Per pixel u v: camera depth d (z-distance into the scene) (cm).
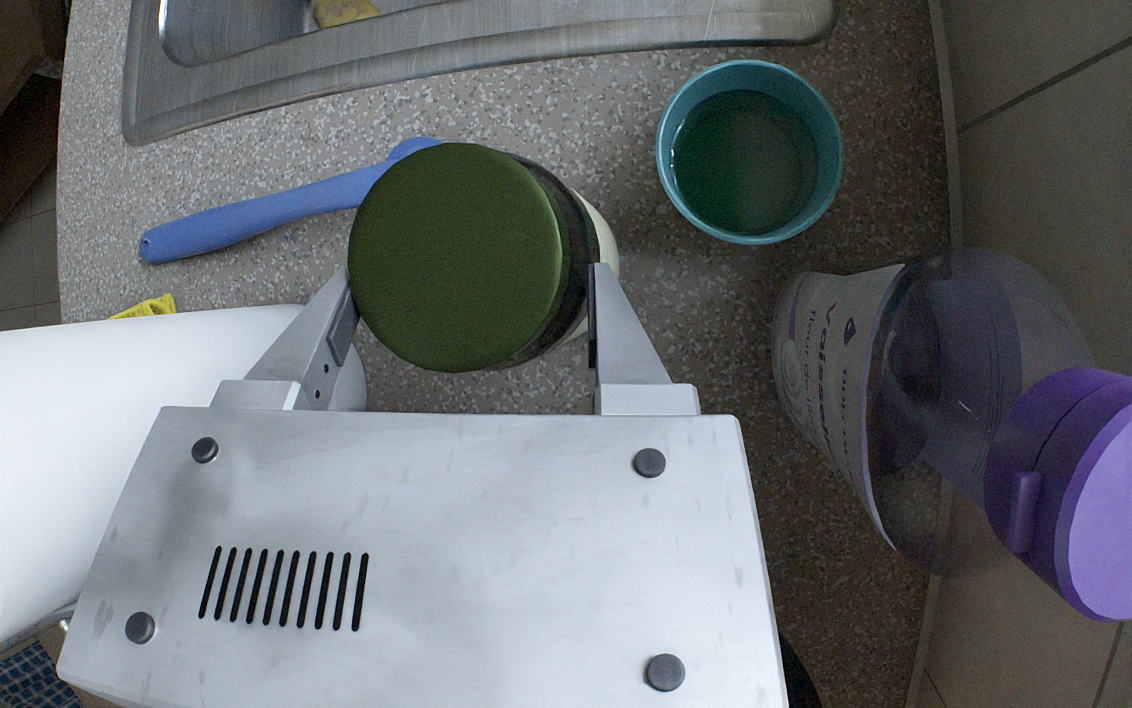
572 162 29.2
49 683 88.6
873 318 13.0
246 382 13.7
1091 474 6.1
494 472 11.0
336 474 10.9
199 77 31.7
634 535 10.2
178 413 11.7
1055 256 18.2
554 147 29.2
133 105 32.7
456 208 16.1
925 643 29.1
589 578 9.6
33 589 12.2
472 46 28.7
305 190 27.7
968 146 24.4
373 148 30.7
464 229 16.2
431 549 9.9
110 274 35.0
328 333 15.7
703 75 22.0
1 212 128.0
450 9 28.8
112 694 7.6
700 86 22.9
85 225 35.0
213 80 31.5
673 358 29.7
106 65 33.1
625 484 10.9
